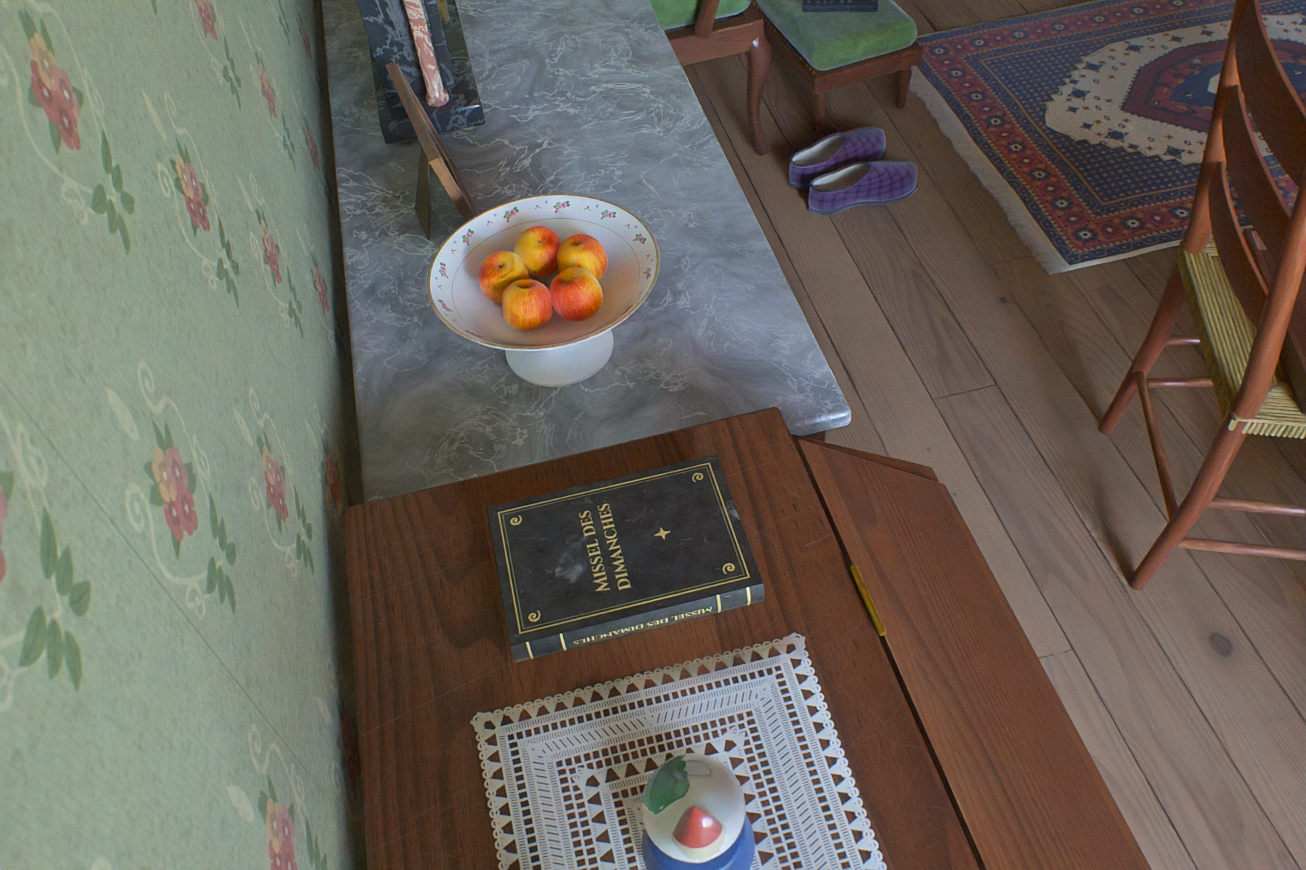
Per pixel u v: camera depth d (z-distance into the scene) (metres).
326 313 1.159
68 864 0.383
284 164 1.121
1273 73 1.277
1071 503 1.966
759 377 1.070
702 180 1.280
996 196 2.533
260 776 0.604
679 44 2.427
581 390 1.077
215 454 0.661
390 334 1.150
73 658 0.422
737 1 2.427
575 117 1.384
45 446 0.441
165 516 0.554
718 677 0.777
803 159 2.619
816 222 2.523
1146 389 1.890
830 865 0.686
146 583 0.510
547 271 1.066
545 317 1.013
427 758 0.754
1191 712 1.696
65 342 0.483
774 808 0.712
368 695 0.789
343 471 1.047
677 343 1.109
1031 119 2.706
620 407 1.058
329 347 1.129
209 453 0.650
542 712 0.770
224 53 0.958
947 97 2.794
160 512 0.549
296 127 1.252
